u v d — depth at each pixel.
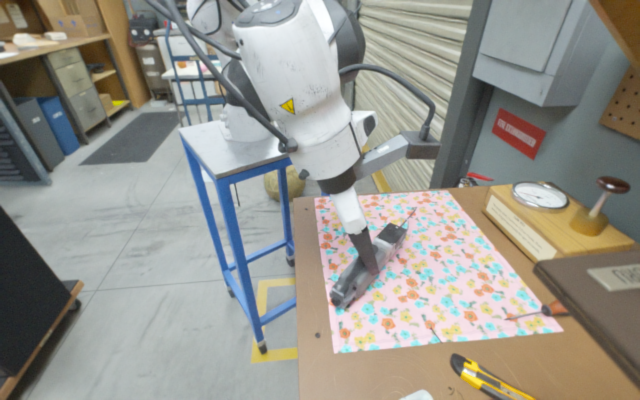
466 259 0.549
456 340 0.421
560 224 0.523
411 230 0.616
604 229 0.511
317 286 0.501
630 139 0.615
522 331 0.431
